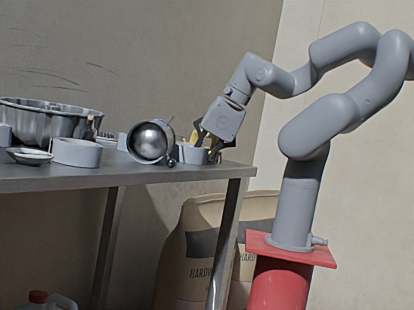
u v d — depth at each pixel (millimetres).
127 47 2305
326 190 3111
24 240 2079
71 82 2110
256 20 3030
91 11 2119
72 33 2069
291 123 1647
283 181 1741
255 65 1856
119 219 2345
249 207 2854
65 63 2070
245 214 2816
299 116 1639
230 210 2096
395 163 2958
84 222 2305
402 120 2943
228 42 2864
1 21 1831
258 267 1751
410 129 2927
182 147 1889
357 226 3041
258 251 1667
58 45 2029
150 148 1754
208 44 2734
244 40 2976
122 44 2280
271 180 3244
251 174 2086
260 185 3272
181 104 2659
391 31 1610
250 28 2999
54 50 2020
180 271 2411
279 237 1734
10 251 2038
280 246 1715
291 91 1888
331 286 3101
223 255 2109
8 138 1591
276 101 3230
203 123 1914
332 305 3099
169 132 1796
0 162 1382
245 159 3222
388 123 2972
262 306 1729
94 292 2355
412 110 2922
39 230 2126
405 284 2939
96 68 2194
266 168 3256
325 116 1601
